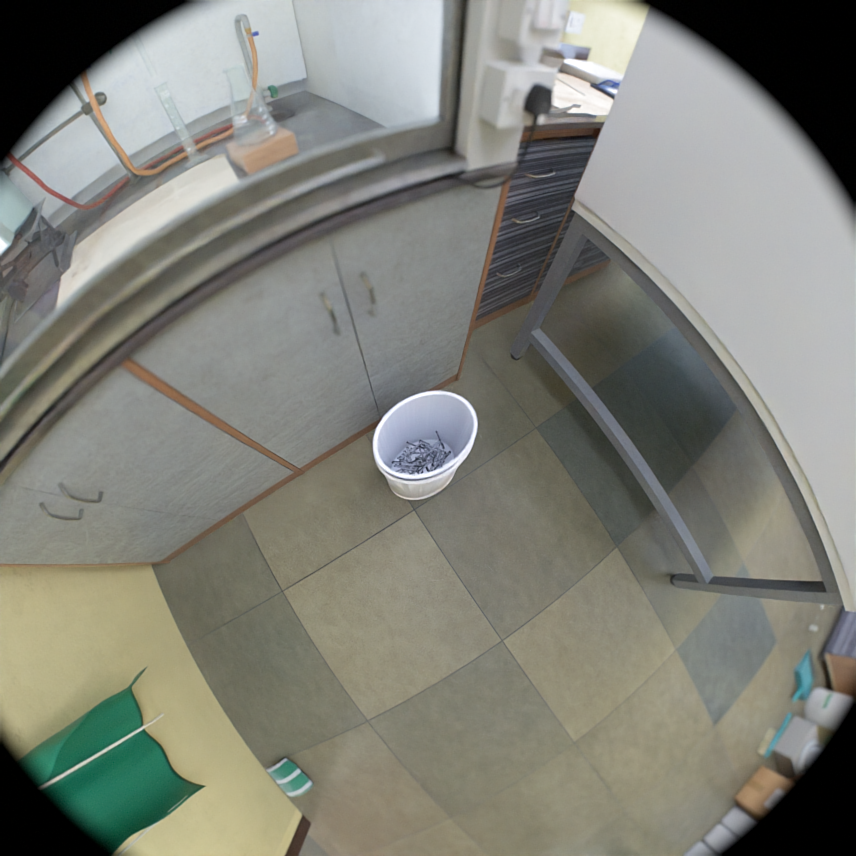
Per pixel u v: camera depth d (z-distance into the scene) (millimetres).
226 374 533
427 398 823
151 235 287
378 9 247
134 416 452
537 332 1114
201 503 881
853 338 236
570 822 787
